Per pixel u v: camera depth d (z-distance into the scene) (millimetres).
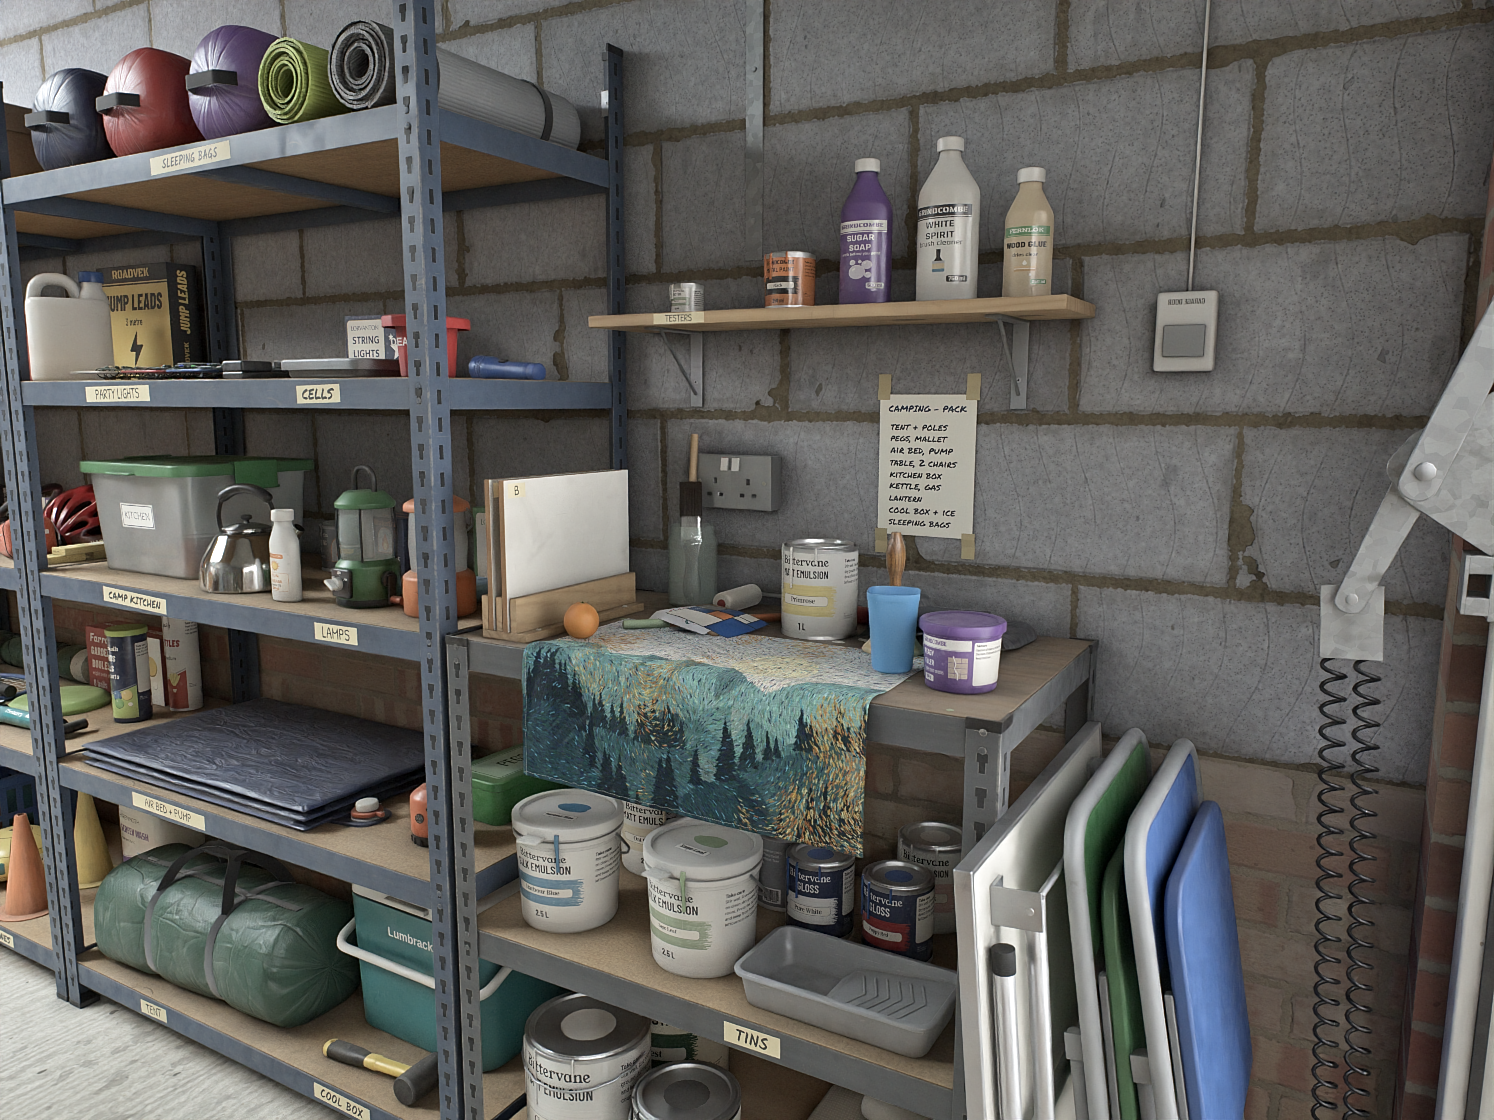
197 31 2288
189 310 2345
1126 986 1111
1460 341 1238
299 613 1660
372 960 1859
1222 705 1420
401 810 1859
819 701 1205
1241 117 1321
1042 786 1215
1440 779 1162
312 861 1720
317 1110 1861
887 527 1627
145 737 2116
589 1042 1567
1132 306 1413
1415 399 1268
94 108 1841
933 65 1505
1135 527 1447
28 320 2164
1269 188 1316
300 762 1972
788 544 1506
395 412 2134
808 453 1682
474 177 1848
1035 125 1445
